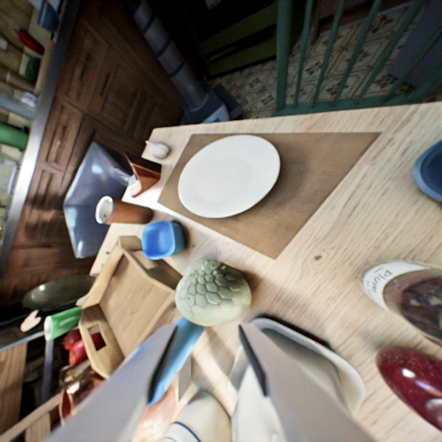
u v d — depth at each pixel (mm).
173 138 338
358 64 752
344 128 164
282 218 185
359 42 288
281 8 286
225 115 1002
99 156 683
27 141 846
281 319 173
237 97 1150
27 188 926
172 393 239
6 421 556
